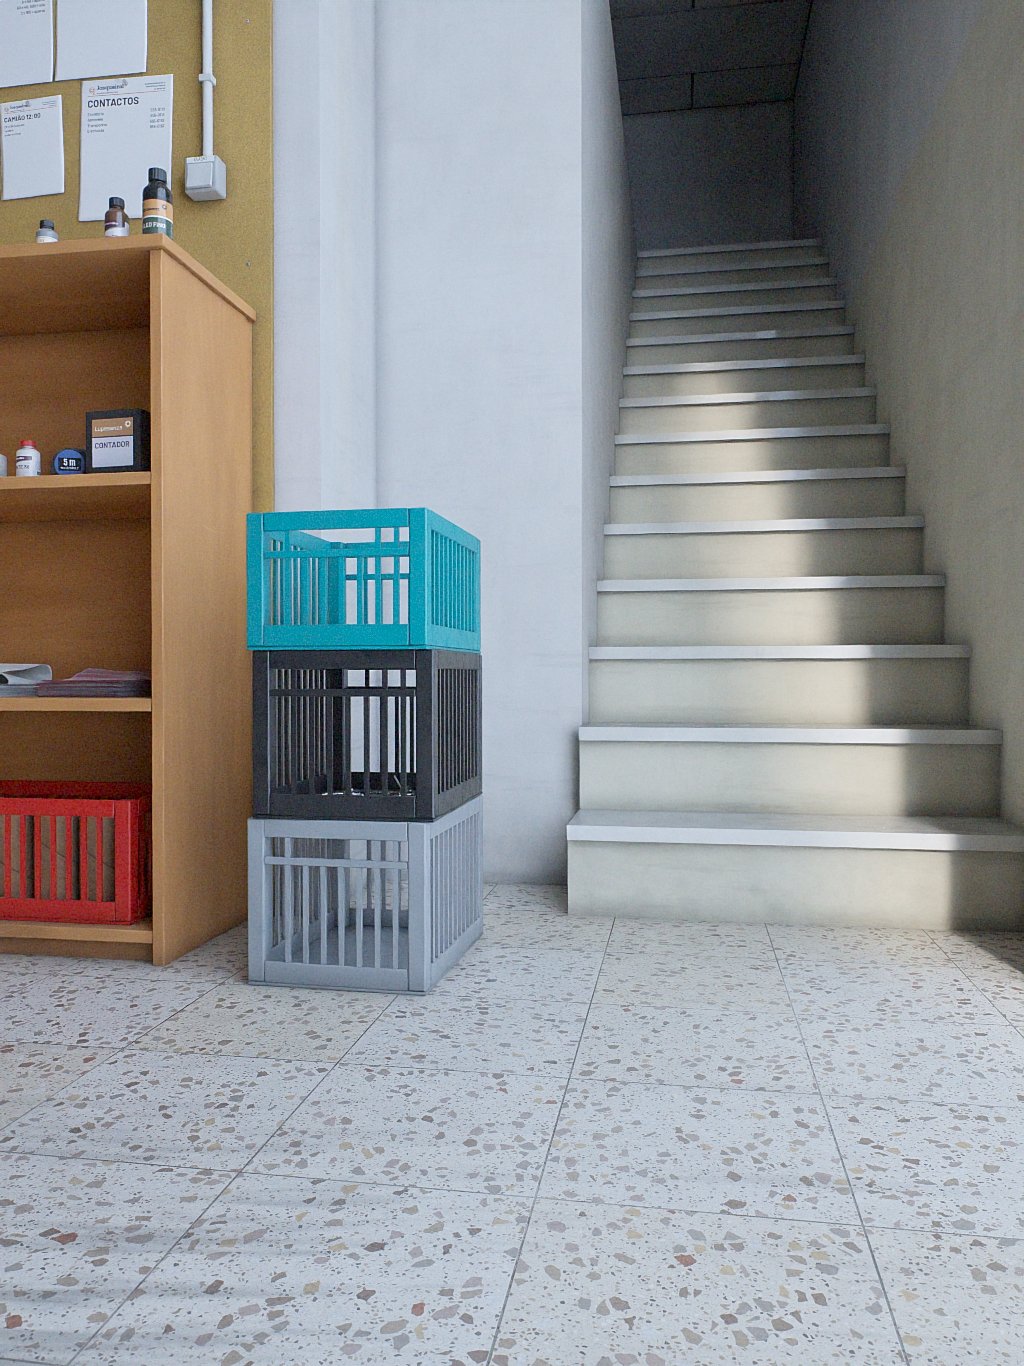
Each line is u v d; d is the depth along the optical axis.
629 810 2.385
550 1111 1.196
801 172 6.088
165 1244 0.918
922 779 2.287
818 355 4.240
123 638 2.203
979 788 2.267
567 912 2.198
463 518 2.511
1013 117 2.165
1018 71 2.133
